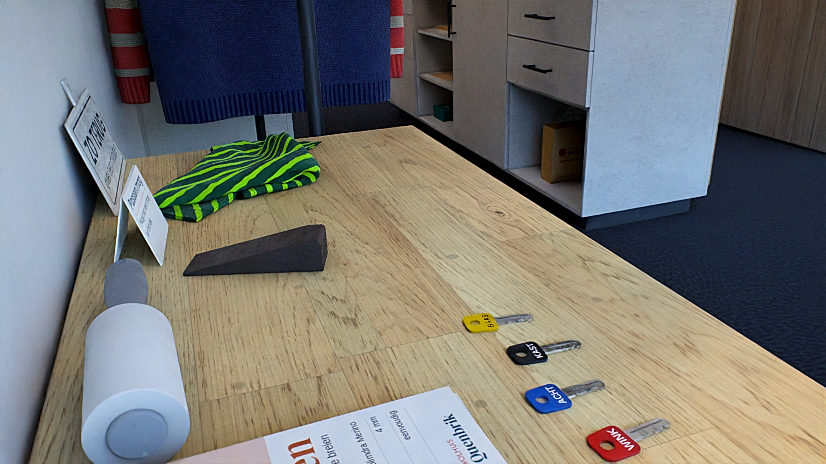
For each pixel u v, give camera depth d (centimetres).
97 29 118.8
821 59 329.0
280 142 81.5
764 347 180.4
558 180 282.6
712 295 207.9
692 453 34.6
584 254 57.6
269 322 48.6
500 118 297.4
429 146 91.4
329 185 77.3
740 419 37.0
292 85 124.3
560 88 246.6
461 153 363.9
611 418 37.4
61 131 67.8
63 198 63.0
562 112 300.6
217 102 121.3
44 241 52.6
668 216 269.5
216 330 47.8
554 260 56.7
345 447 32.9
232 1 116.9
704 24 237.5
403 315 48.9
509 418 37.7
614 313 48.1
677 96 245.1
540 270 55.0
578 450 35.1
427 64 396.1
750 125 377.0
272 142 86.9
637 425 36.8
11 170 46.6
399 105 432.4
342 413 38.7
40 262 50.3
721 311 198.7
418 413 35.1
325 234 58.6
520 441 35.9
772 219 262.9
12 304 41.6
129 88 130.8
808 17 331.9
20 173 48.9
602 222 259.9
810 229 252.6
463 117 336.6
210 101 120.4
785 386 39.6
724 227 257.2
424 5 382.4
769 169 320.5
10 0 55.2
